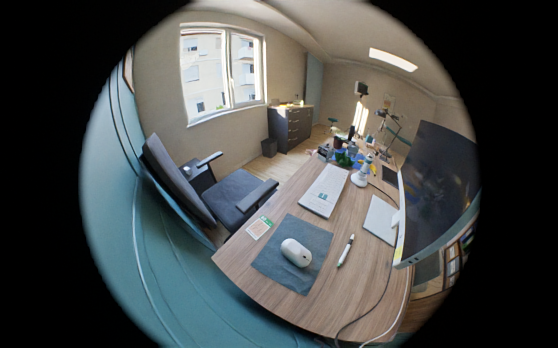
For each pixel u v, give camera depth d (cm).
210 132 125.6
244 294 35.6
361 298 18.5
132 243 6.7
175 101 70.2
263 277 27.0
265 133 215.0
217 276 33.3
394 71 121.5
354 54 145.7
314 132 340.9
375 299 16.4
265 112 189.2
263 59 124.0
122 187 9.8
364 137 352.0
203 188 96.0
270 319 23.3
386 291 16.9
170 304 5.3
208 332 5.2
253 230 38.2
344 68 237.4
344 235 35.9
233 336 7.3
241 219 66.6
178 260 18.4
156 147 23.7
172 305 5.4
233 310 17.2
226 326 9.3
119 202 7.3
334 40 109.7
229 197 79.2
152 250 11.4
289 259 29.9
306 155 226.6
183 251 25.9
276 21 61.4
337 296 21.0
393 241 29.1
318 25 68.4
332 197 47.1
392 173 62.5
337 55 188.9
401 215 25.2
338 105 343.3
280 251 32.9
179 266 16.9
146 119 51.7
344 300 19.5
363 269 25.6
